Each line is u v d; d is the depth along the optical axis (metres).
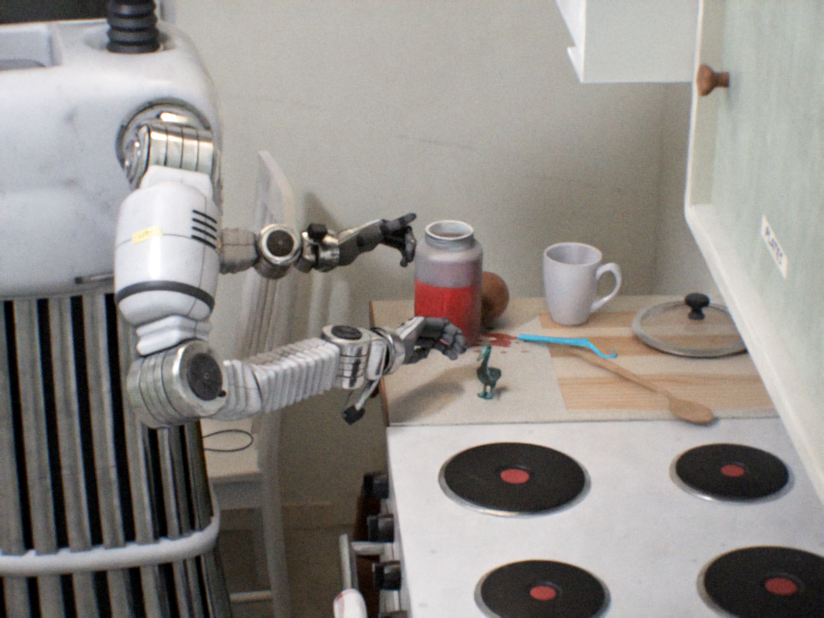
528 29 4.225
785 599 2.672
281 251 3.325
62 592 3.152
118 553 3.135
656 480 2.943
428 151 4.310
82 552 3.128
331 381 2.941
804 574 2.723
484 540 2.801
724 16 2.218
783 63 1.982
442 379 3.198
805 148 1.912
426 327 3.122
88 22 3.031
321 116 4.266
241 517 4.589
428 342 3.145
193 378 2.693
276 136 4.276
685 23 2.242
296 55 4.214
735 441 3.042
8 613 3.155
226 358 4.457
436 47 4.227
